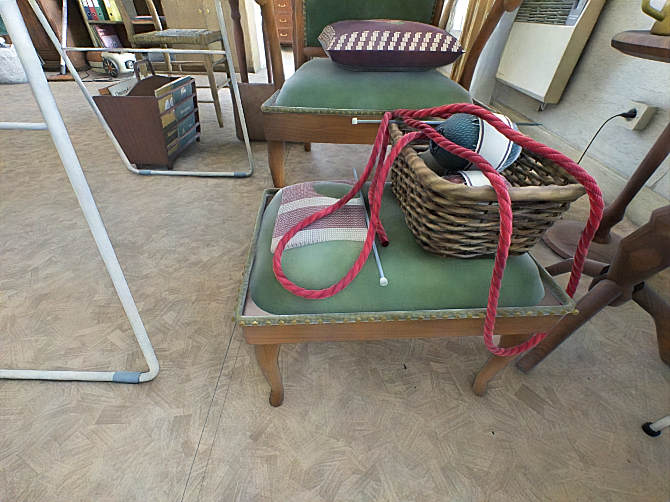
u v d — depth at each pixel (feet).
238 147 5.039
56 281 2.562
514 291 1.259
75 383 1.883
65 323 2.231
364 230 1.368
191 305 2.390
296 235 1.358
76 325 2.219
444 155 1.267
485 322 1.240
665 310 1.808
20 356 2.016
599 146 3.999
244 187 3.944
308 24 3.522
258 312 1.247
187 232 3.147
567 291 1.324
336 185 1.677
